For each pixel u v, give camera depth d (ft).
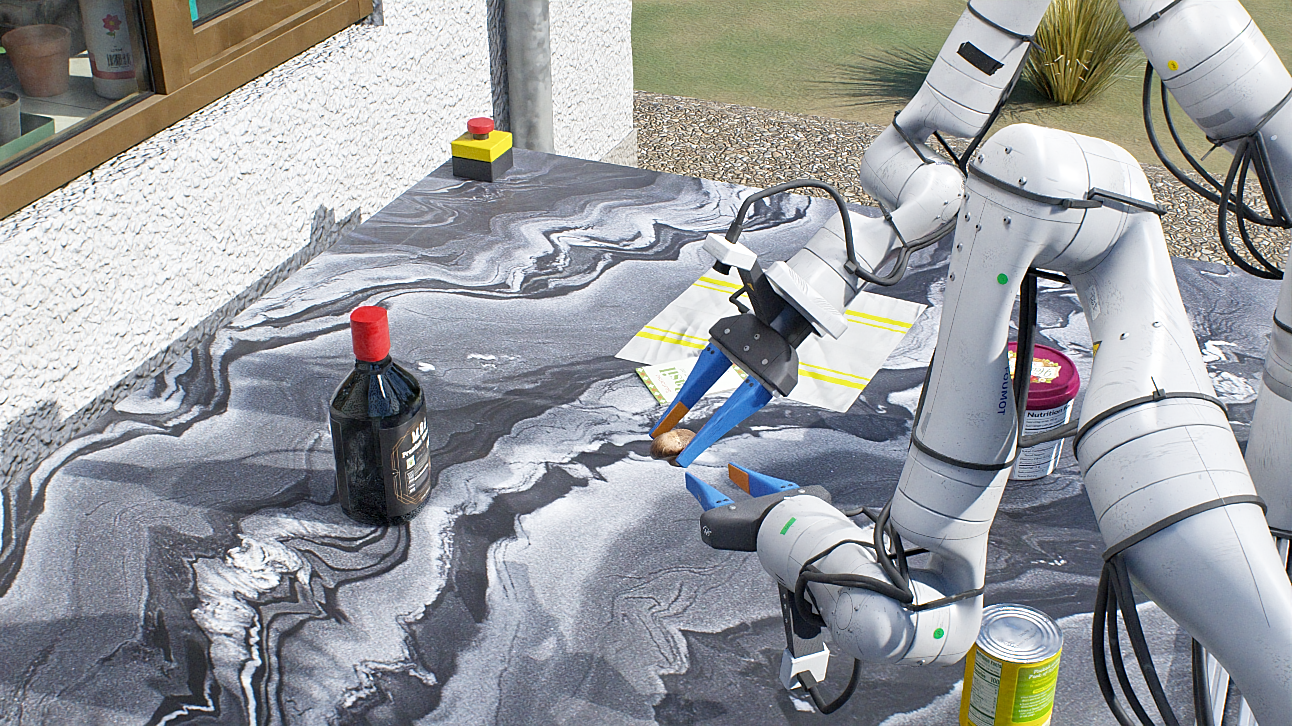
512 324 6.616
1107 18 18.323
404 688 4.705
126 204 6.881
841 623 3.743
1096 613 3.190
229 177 7.522
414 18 8.799
